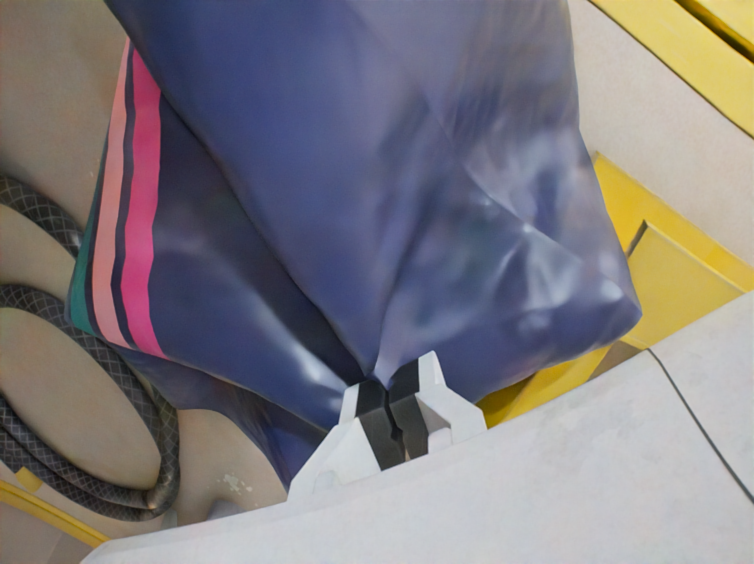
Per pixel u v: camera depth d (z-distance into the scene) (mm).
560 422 67
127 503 361
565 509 54
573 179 135
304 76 78
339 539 71
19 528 1532
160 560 84
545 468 62
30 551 1500
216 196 150
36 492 438
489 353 127
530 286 126
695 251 179
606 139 176
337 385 143
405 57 88
